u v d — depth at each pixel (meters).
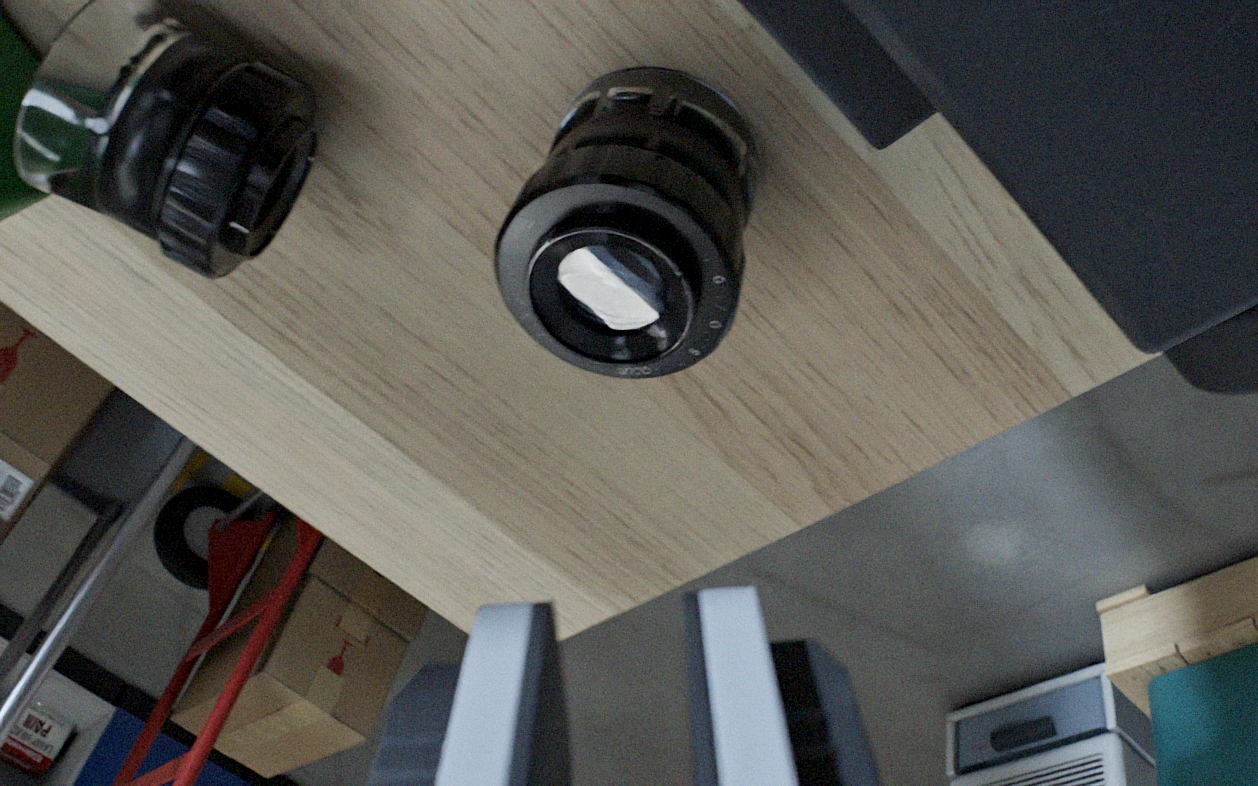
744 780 0.072
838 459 0.353
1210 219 0.134
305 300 0.354
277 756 1.686
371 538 0.439
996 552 1.684
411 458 0.398
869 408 0.335
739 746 0.076
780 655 0.092
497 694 0.084
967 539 1.678
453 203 0.315
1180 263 0.139
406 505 0.418
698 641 0.089
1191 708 1.503
